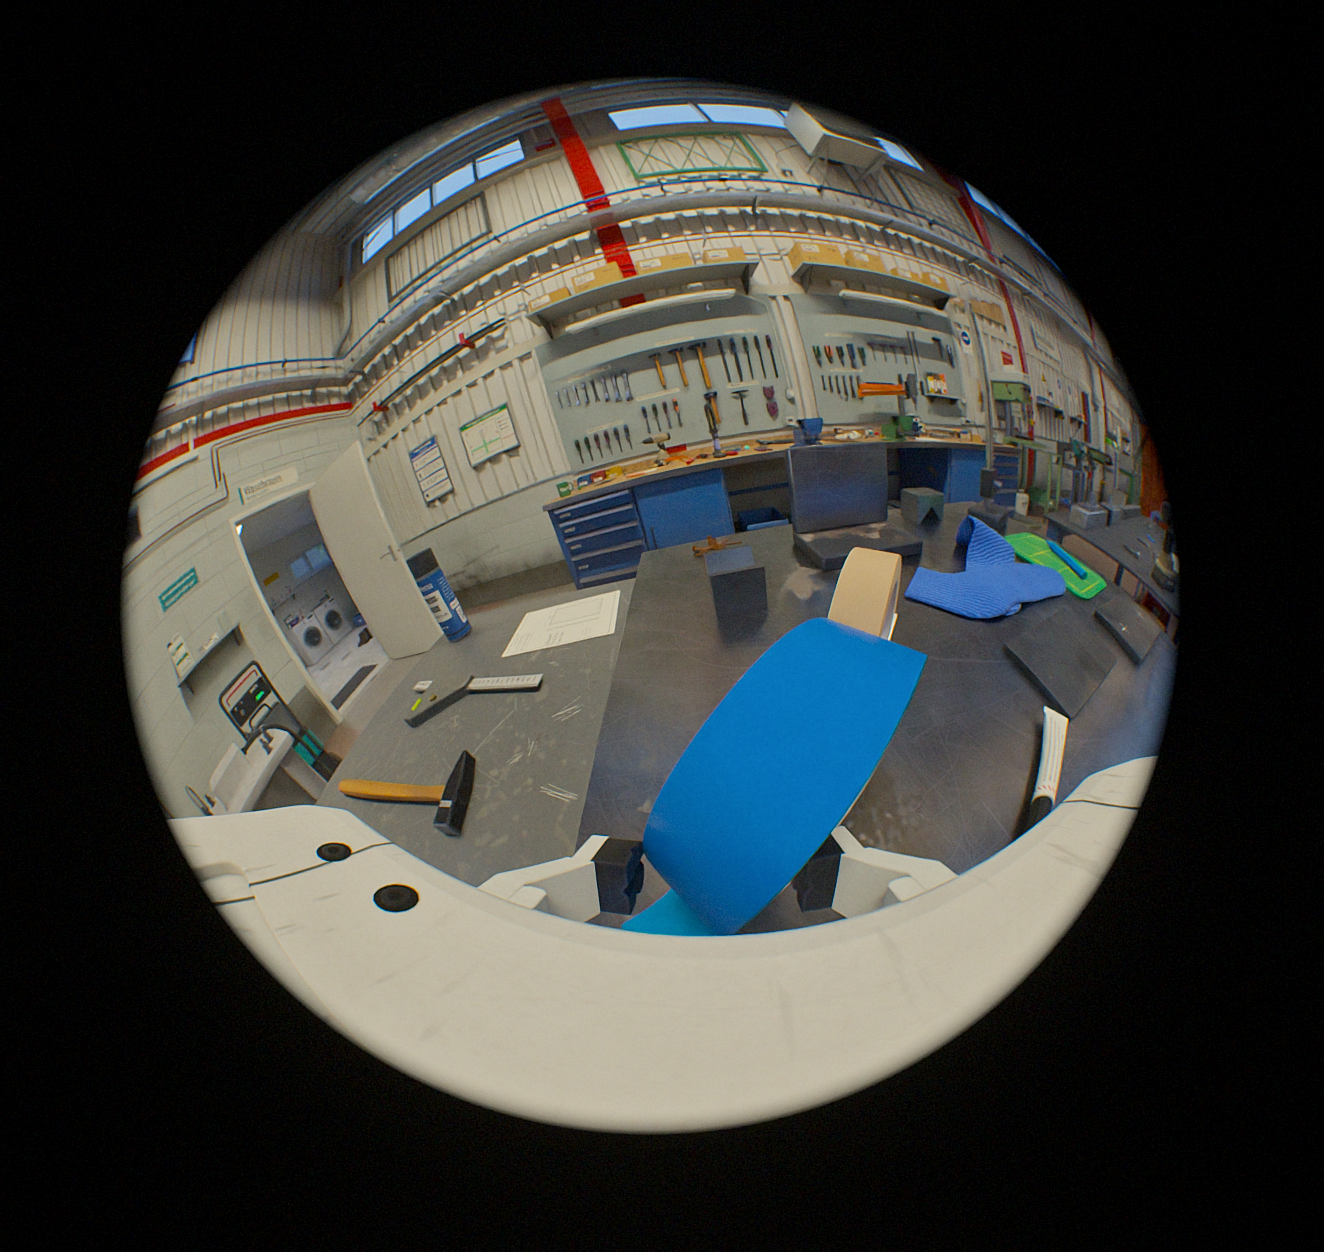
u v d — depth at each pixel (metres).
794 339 1.704
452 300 1.496
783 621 0.256
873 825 0.098
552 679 0.408
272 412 0.952
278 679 1.213
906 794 0.102
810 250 1.052
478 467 2.447
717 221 1.151
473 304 1.595
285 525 2.818
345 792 0.243
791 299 1.490
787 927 0.073
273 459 1.118
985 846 0.054
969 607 0.179
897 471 2.063
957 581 0.211
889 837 0.089
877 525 0.337
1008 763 0.077
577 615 0.554
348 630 4.419
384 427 2.140
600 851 0.063
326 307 0.978
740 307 1.601
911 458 1.850
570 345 1.848
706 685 0.218
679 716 0.200
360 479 1.664
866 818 0.102
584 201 0.979
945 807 0.085
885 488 0.321
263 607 1.147
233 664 0.786
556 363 1.929
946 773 0.098
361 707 1.900
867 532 0.326
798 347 1.757
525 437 2.309
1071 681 0.070
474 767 0.289
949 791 0.090
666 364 1.920
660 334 1.788
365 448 2.264
